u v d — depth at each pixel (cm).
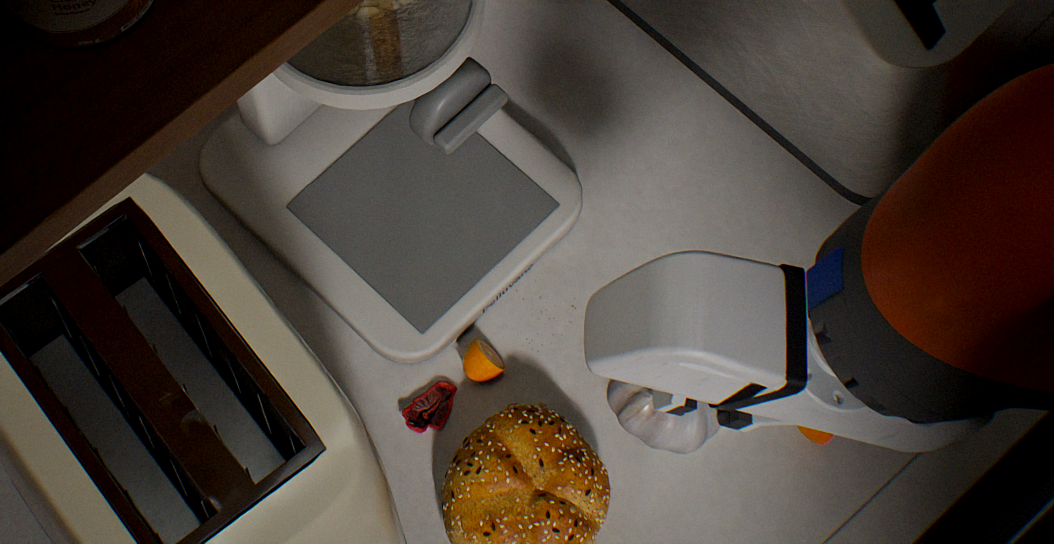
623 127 143.9
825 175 138.3
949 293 88.7
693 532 130.3
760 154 142.1
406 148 142.4
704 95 144.6
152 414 116.7
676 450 113.7
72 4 87.3
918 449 110.5
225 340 118.4
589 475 128.1
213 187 142.5
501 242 138.5
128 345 118.7
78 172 88.2
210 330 120.9
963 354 90.1
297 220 140.7
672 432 112.5
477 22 120.2
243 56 90.2
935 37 121.7
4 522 134.3
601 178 142.3
